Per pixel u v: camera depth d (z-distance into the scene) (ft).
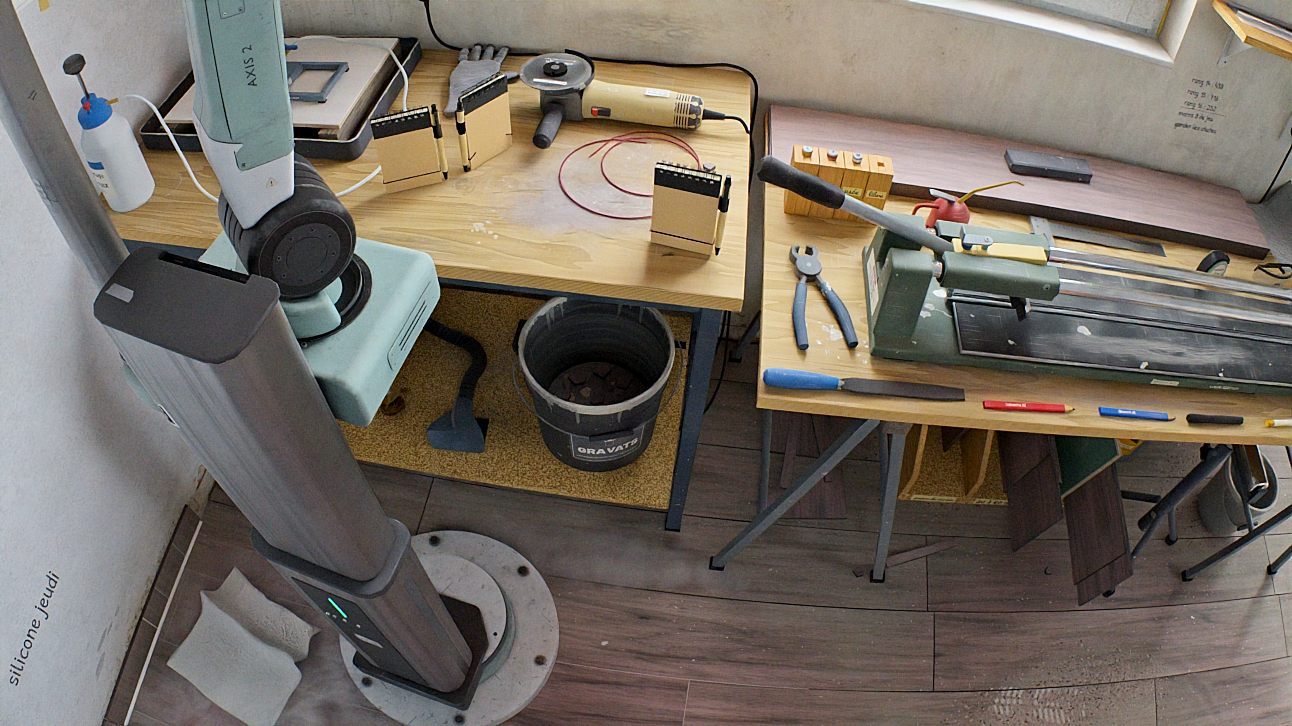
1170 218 4.241
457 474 5.664
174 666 4.869
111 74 4.221
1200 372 3.361
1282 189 4.363
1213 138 4.359
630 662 5.056
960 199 4.127
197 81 1.975
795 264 4.085
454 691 4.449
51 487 3.983
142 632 4.853
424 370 6.307
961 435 5.770
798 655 5.026
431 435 5.723
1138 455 5.892
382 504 5.923
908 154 4.615
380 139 3.857
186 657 4.932
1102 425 3.362
